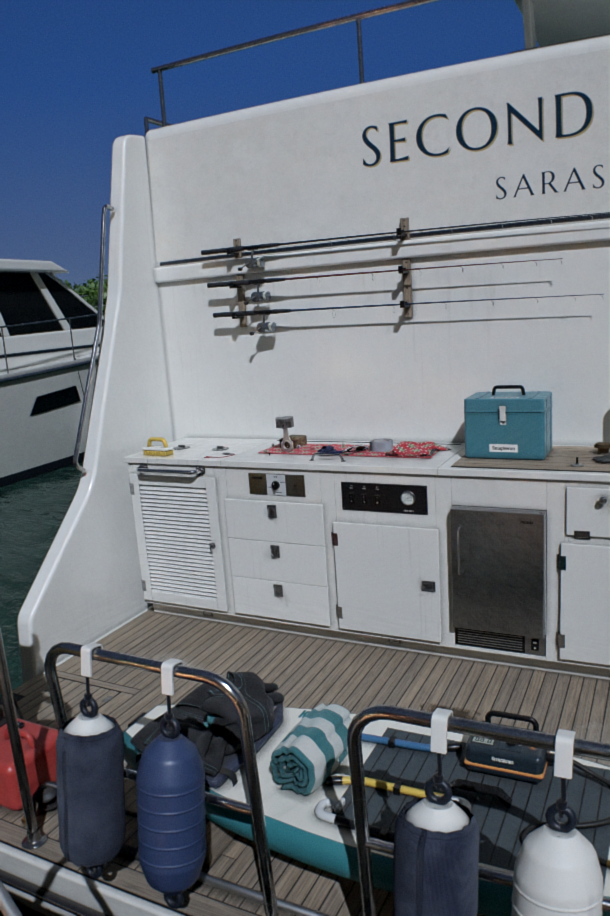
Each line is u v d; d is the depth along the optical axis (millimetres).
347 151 3511
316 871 2060
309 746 1991
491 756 2010
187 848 1694
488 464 3021
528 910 1300
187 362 4171
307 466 3314
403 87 3336
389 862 1750
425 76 3286
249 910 1933
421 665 3226
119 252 3866
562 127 3066
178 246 4039
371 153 3460
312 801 1988
